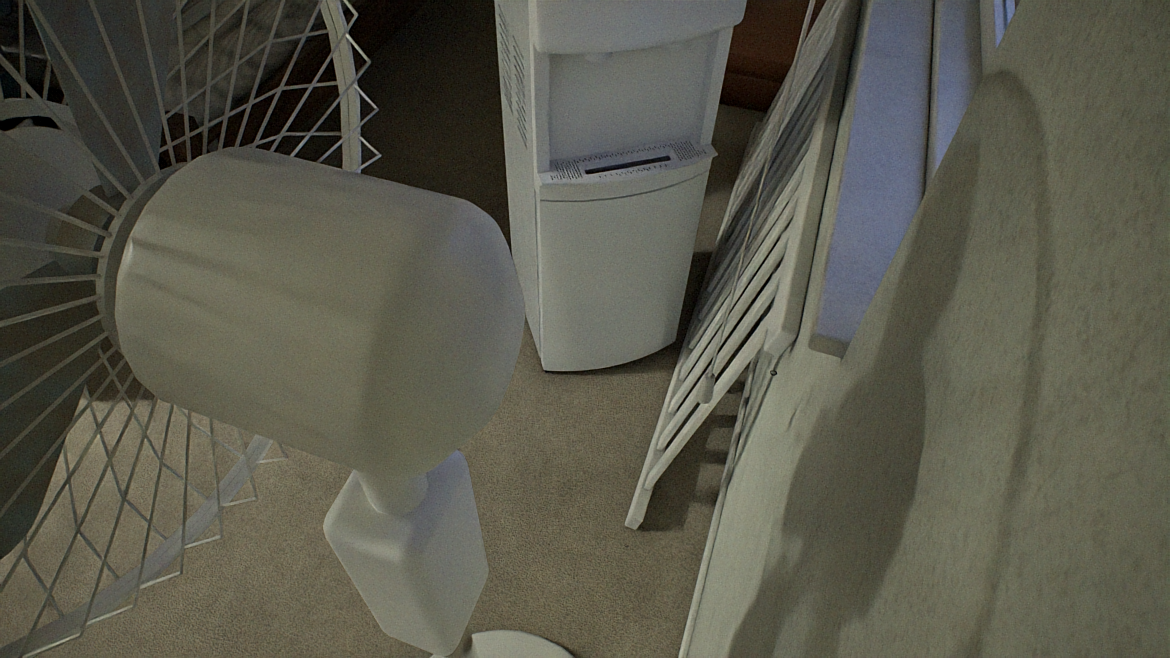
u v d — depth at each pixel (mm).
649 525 1380
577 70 1094
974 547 203
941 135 624
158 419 1529
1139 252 159
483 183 2028
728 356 1146
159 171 286
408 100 2289
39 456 296
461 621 536
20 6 301
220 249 251
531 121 1141
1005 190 260
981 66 697
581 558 1339
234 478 471
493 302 264
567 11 951
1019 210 241
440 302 246
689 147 1262
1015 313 220
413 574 415
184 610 1274
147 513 1392
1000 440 205
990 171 284
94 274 270
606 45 992
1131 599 129
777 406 857
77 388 308
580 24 965
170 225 257
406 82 2356
